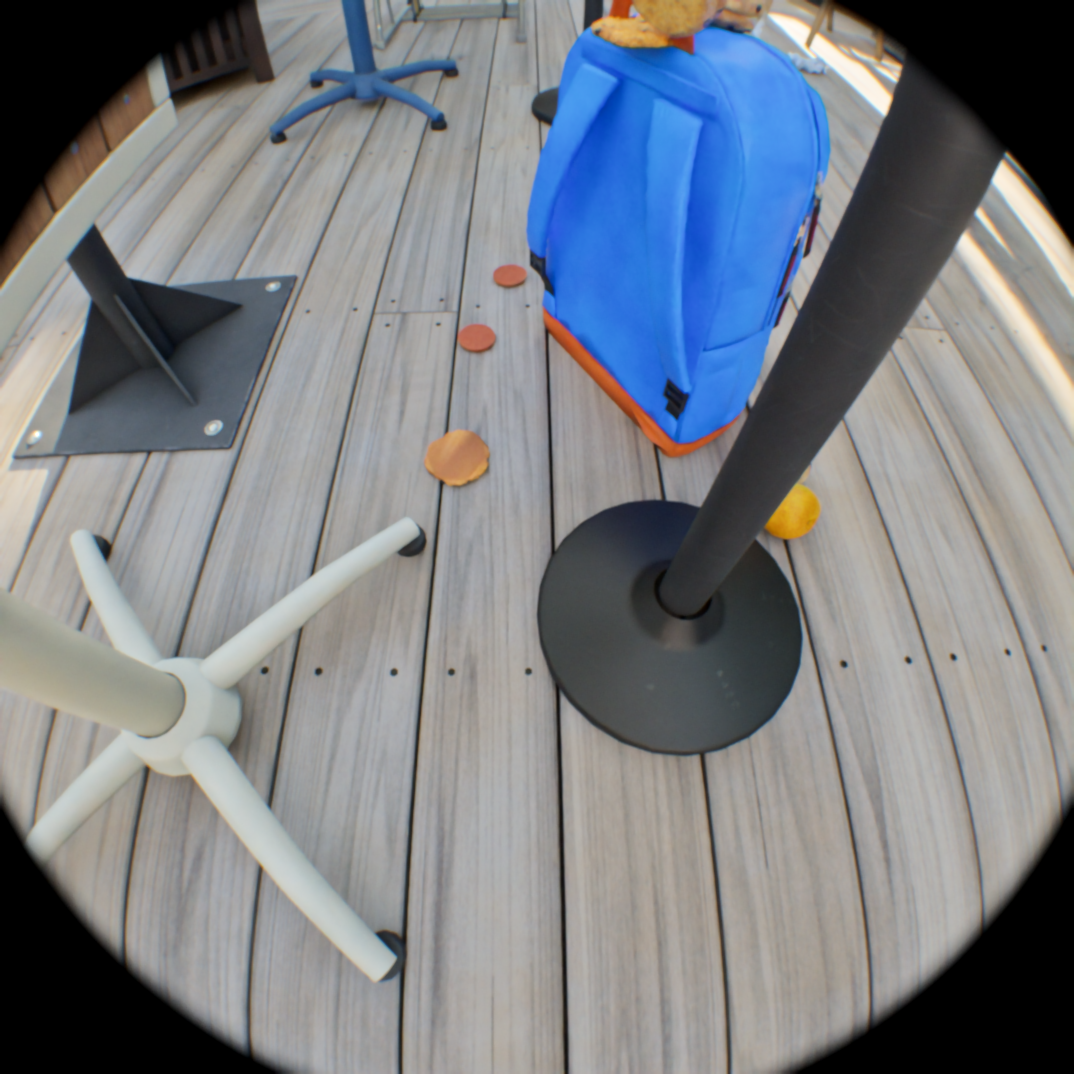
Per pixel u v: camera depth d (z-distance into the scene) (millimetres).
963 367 817
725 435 730
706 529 396
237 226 1017
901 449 723
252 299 874
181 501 673
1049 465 714
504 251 949
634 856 475
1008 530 656
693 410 629
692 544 425
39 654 300
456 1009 409
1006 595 610
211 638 580
